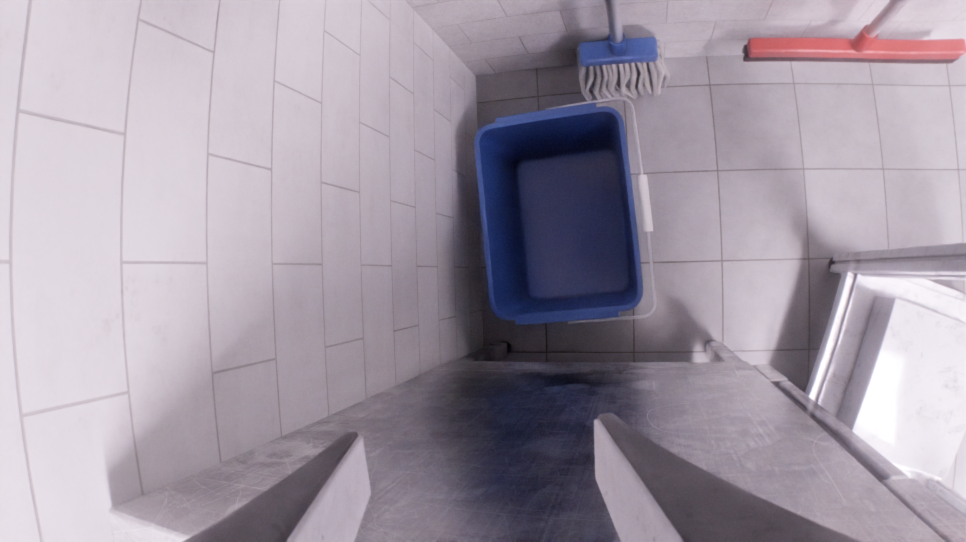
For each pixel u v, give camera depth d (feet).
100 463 1.134
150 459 1.297
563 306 3.557
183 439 1.426
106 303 1.195
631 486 0.298
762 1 2.857
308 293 2.088
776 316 3.741
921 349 2.733
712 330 3.883
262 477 1.330
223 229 1.631
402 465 1.448
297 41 1.991
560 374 2.742
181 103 1.433
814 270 3.650
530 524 1.064
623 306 3.216
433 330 3.352
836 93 3.545
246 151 1.732
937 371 2.699
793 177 3.678
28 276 0.975
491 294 3.447
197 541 0.235
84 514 1.063
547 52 3.876
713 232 3.867
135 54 1.245
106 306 1.195
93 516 1.087
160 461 1.331
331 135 2.256
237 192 1.694
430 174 3.356
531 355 4.281
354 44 2.431
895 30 2.954
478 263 4.301
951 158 3.282
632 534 0.297
